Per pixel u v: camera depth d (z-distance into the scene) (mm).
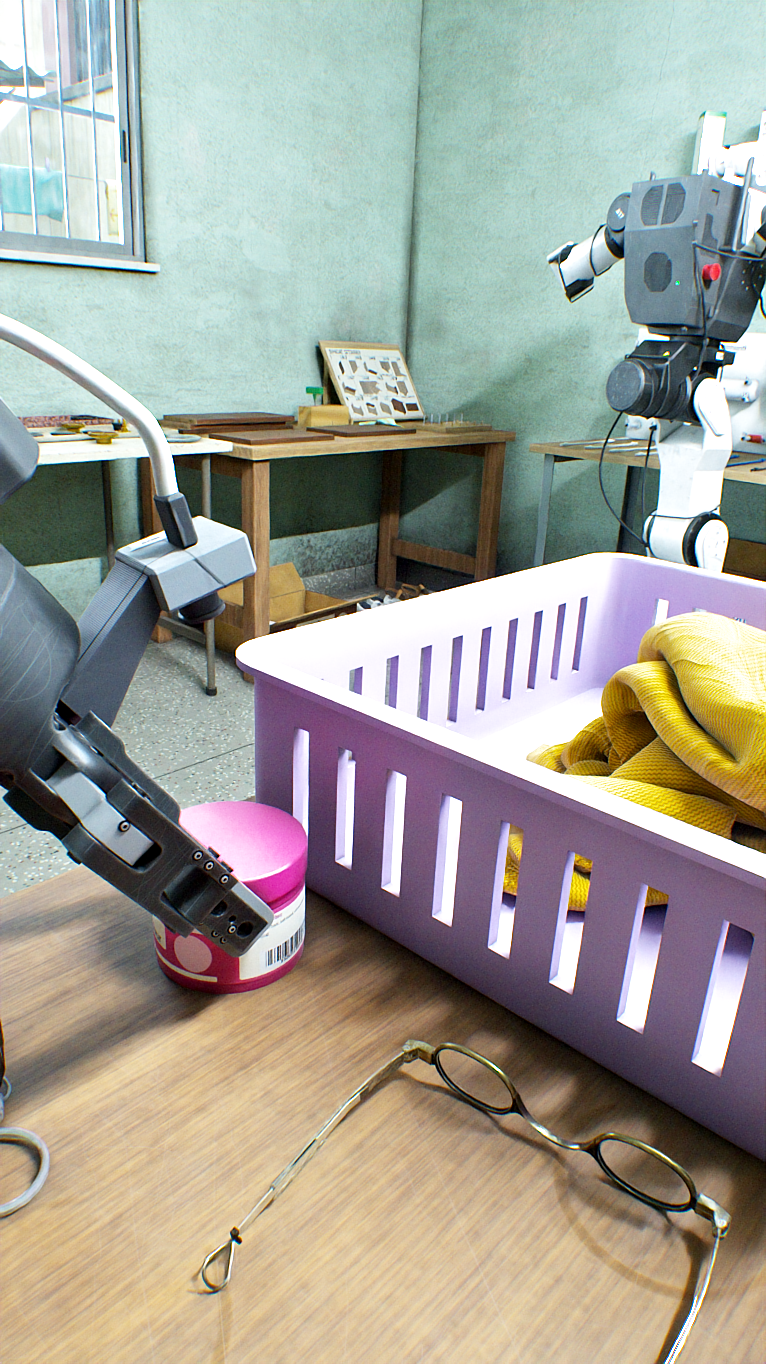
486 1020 342
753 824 393
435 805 343
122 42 2639
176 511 291
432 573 4015
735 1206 269
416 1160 281
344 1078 311
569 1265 249
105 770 274
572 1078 316
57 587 2948
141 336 2915
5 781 304
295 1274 243
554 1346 228
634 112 2932
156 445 283
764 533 2986
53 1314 229
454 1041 331
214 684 2747
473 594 523
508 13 3140
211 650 2702
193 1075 309
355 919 399
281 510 3571
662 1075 300
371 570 4049
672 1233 260
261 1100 300
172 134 2792
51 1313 229
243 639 3056
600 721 488
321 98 3158
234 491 3374
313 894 415
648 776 406
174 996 346
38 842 1924
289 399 3444
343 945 381
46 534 2868
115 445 2316
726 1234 260
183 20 2708
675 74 2813
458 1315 235
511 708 589
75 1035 324
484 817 328
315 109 3153
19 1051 315
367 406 3493
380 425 3252
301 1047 324
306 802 464
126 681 298
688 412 2033
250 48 2900
